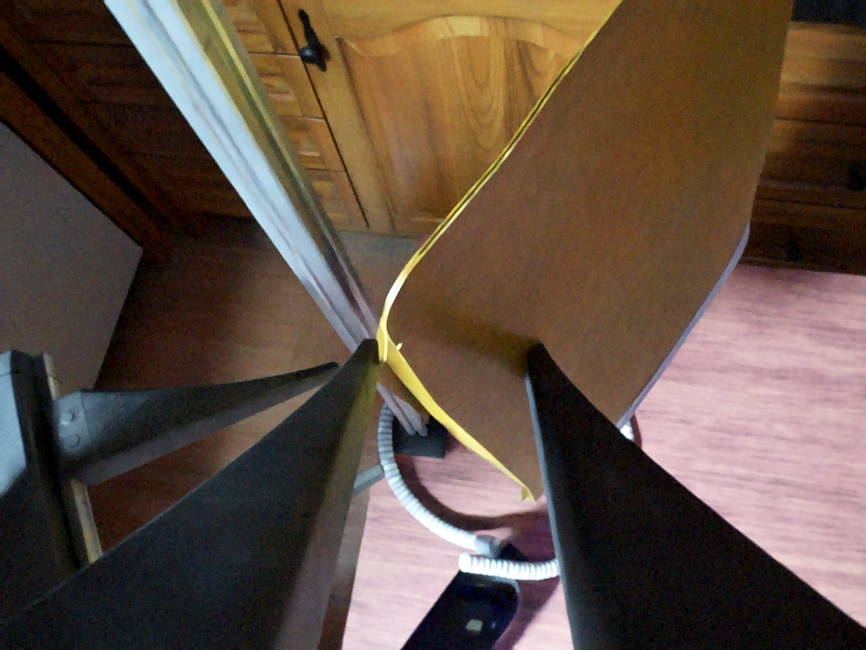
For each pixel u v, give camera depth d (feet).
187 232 5.582
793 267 4.408
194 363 5.230
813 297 2.270
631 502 0.270
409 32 3.035
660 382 2.210
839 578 1.939
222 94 0.612
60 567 0.669
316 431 0.327
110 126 4.186
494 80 3.219
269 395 0.790
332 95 3.528
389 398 1.723
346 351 5.148
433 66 3.198
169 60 0.582
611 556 0.239
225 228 5.673
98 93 3.862
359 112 3.641
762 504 2.038
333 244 0.986
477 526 2.094
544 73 3.114
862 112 2.971
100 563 0.227
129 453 0.752
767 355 2.210
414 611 2.018
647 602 0.214
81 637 0.192
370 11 2.922
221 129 0.689
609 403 0.634
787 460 2.079
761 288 2.300
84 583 0.216
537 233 0.382
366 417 0.409
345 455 0.330
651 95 0.418
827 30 2.610
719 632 0.200
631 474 0.292
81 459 0.729
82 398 0.759
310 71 3.372
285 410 5.016
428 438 2.173
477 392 0.430
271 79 3.509
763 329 2.245
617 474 0.292
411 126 3.683
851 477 2.041
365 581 2.063
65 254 4.381
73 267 4.474
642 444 2.141
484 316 0.380
